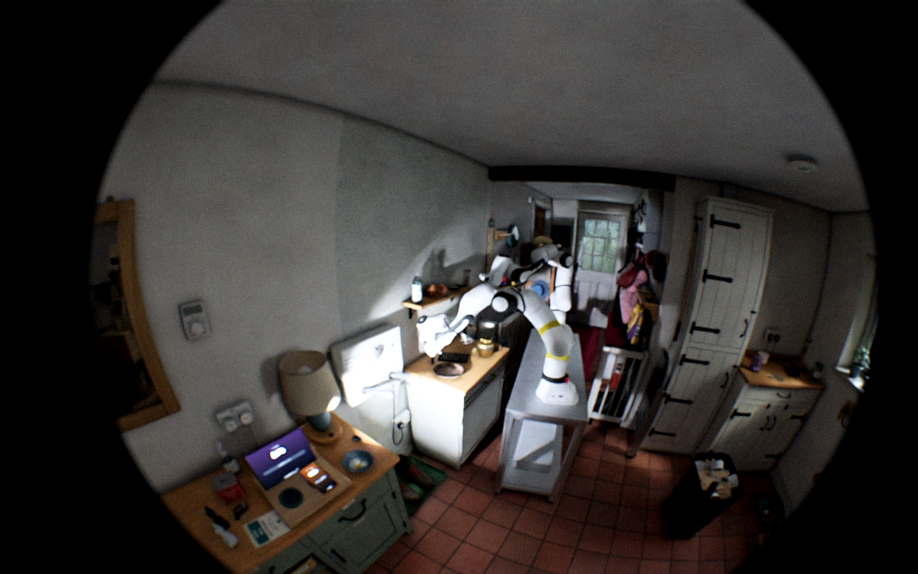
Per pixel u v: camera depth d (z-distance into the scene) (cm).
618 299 335.5
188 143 40.7
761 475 96.7
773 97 32.2
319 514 52.1
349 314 115.7
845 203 57.9
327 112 82.9
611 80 58.9
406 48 50.0
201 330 53.6
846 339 63.6
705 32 24.9
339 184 98.8
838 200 61.3
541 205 361.0
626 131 97.3
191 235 50.0
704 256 130.6
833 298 83.8
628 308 255.2
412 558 84.6
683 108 62.2
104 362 20.8
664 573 58.4
